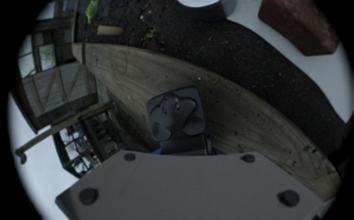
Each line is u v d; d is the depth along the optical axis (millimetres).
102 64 206
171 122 76
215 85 96
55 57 1279
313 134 82
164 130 83
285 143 74
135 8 153
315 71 55
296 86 88
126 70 158
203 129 73
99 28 145
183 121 74
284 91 102
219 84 93
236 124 100
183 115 74
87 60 286
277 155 83
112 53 163
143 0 137
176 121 75
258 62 110
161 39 168
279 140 78
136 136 1703
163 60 113
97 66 232
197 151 77
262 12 56
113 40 250
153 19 156
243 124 96
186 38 148
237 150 112
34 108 605
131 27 192
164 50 180
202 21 120
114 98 1616
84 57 296
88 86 1853
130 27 193
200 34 133
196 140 79
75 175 1668
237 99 90
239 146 108
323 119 63
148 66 128
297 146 65
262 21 73
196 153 76
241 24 96
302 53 58
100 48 186
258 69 115
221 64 142
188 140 81
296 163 68
